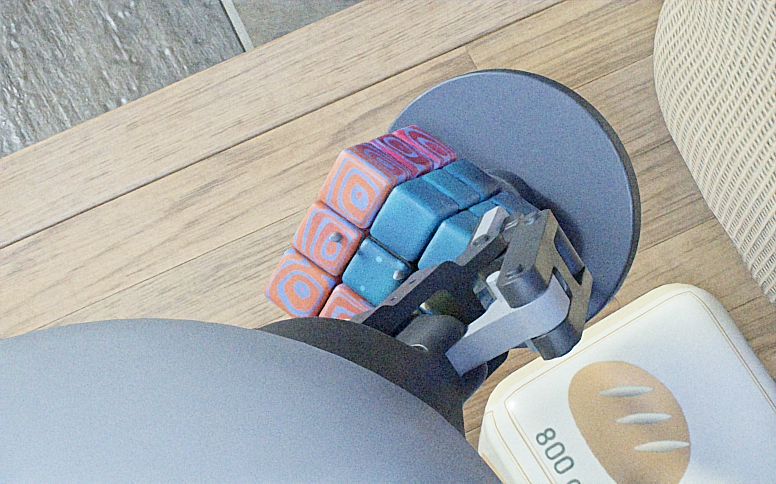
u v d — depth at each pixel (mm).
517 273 504
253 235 905
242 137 919
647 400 764
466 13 934
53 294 898
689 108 823
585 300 533
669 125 870
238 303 896
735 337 777
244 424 292
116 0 1922
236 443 286
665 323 773
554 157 699
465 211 613
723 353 770
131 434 288
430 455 302
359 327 491
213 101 923
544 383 769
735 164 791
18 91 1897
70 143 919
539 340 506
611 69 925
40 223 908
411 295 534
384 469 289
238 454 284
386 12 935
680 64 818
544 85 695
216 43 1908
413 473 292
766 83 724
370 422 304
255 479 278
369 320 523
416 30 932
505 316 506
